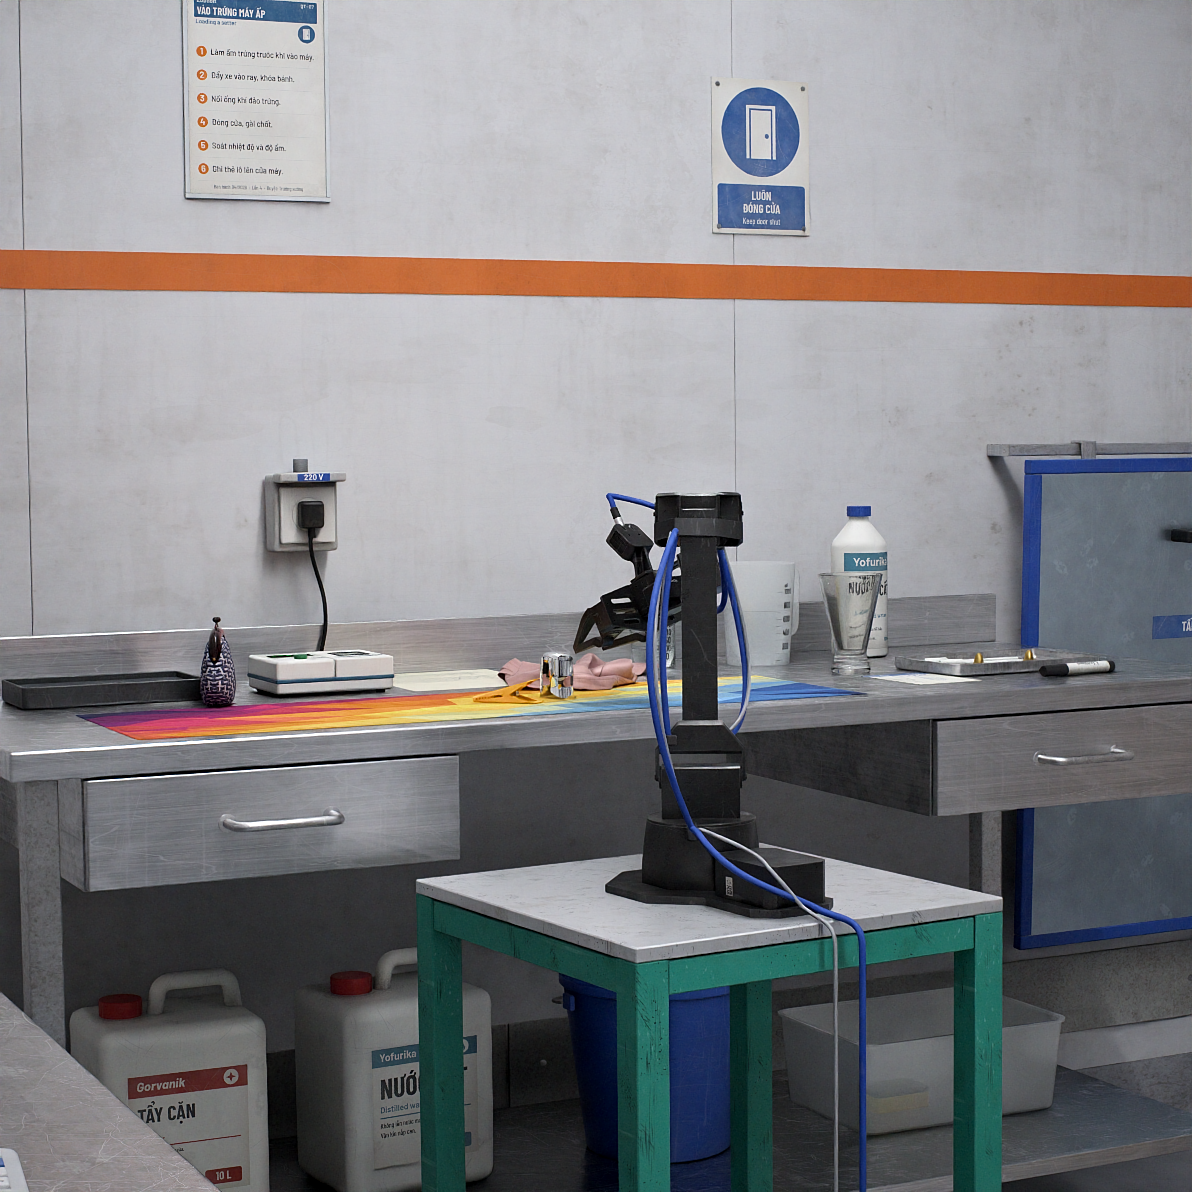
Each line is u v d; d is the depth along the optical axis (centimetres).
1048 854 427.0
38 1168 153.4
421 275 379.9
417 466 381.4
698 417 402.0
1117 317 437.0
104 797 287.0
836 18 409.1
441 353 382.1
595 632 386.6
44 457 356.4
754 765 382.2
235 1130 325.5
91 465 359.5
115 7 357.3
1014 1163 349.2
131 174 359.7
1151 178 438.6
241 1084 325.5
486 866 390.0
